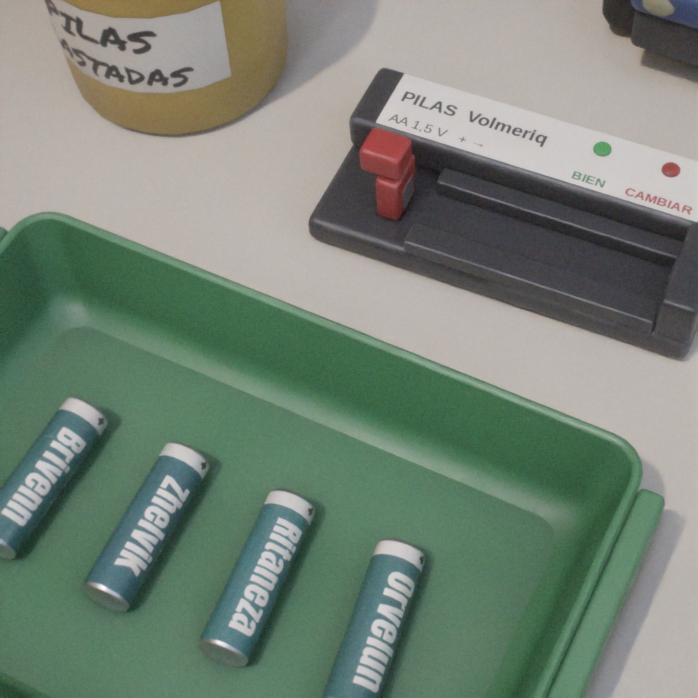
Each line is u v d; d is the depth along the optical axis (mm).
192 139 489
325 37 517
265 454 415
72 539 399
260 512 392
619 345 441
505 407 392
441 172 457
